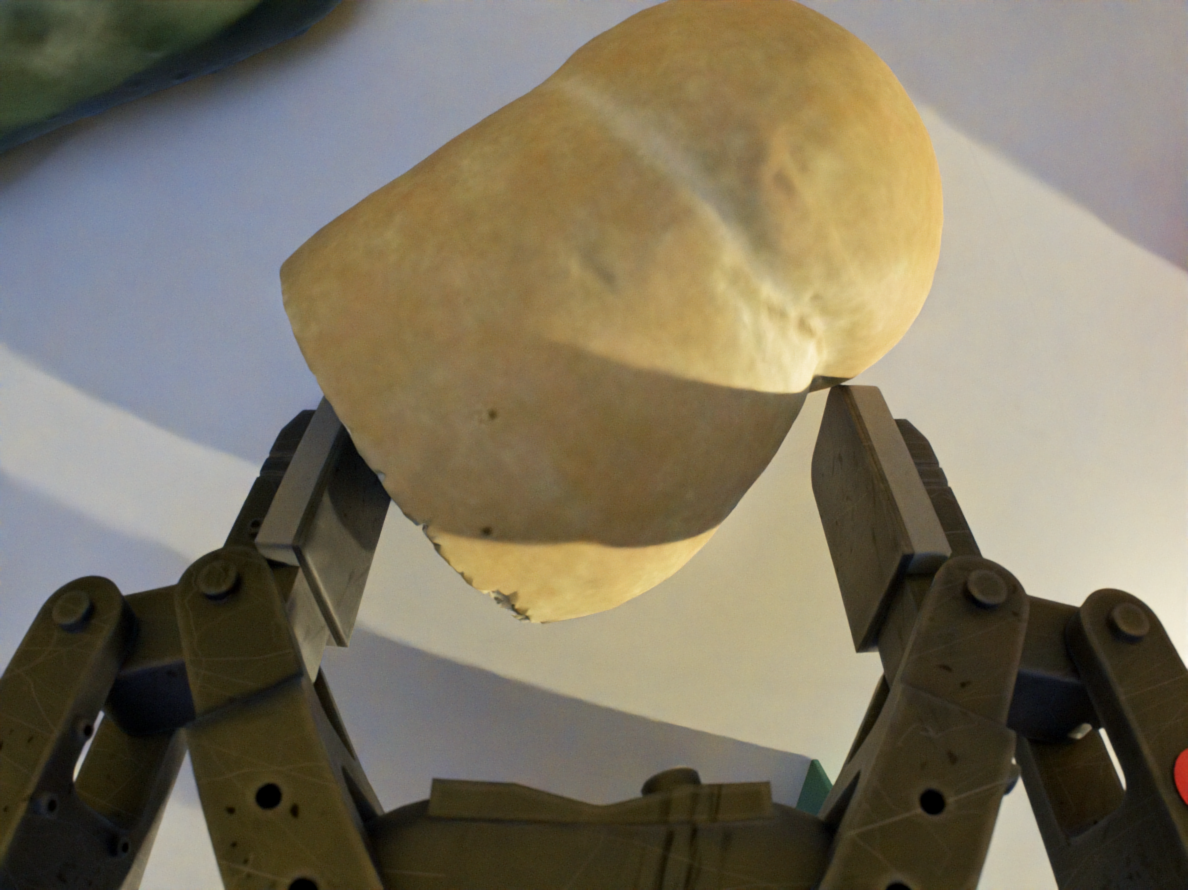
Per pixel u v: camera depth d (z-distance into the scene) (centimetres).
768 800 5.9
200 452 11.9
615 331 8.5
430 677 13.2
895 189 8.7
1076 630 7.3
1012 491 13.6
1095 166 12.5
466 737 13.5
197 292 11.3
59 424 11.5
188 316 11.4
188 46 8.1
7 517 11.7
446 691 13.3
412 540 12.6
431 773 13.6
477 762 13.6
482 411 8.5
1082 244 12.8
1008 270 12.7
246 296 11.4
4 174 10.4
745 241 8.5
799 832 5.6
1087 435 13.6
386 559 12.6
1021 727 7.9
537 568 9.4
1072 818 7.1
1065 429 13.5
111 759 7.2
